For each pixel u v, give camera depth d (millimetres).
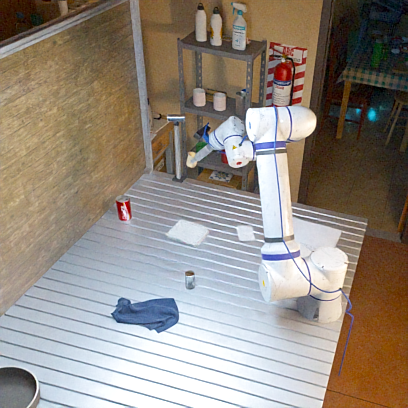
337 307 2225
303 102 3724
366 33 5910
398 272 3925
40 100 2023
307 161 3988
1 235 1985
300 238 2674
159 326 2118
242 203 2871
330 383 3073
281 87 3536
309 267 2076
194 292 2296
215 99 3598
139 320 2123
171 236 2558
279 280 2026
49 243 2284
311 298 2188
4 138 1886
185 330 2122
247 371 1993
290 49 3527
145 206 2768
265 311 2247
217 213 2775
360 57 5264
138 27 2540
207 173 4079
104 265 2377
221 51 3329
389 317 3545
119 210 2600
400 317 3556
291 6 3372
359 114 6075
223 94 3640
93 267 2360
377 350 3307
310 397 1940
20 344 1998
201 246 2548
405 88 5011
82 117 2307
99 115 2432
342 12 6814
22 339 2016
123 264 2394
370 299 3665
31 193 2093
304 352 2092
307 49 3498
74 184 2362
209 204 2833
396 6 5931
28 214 2105
